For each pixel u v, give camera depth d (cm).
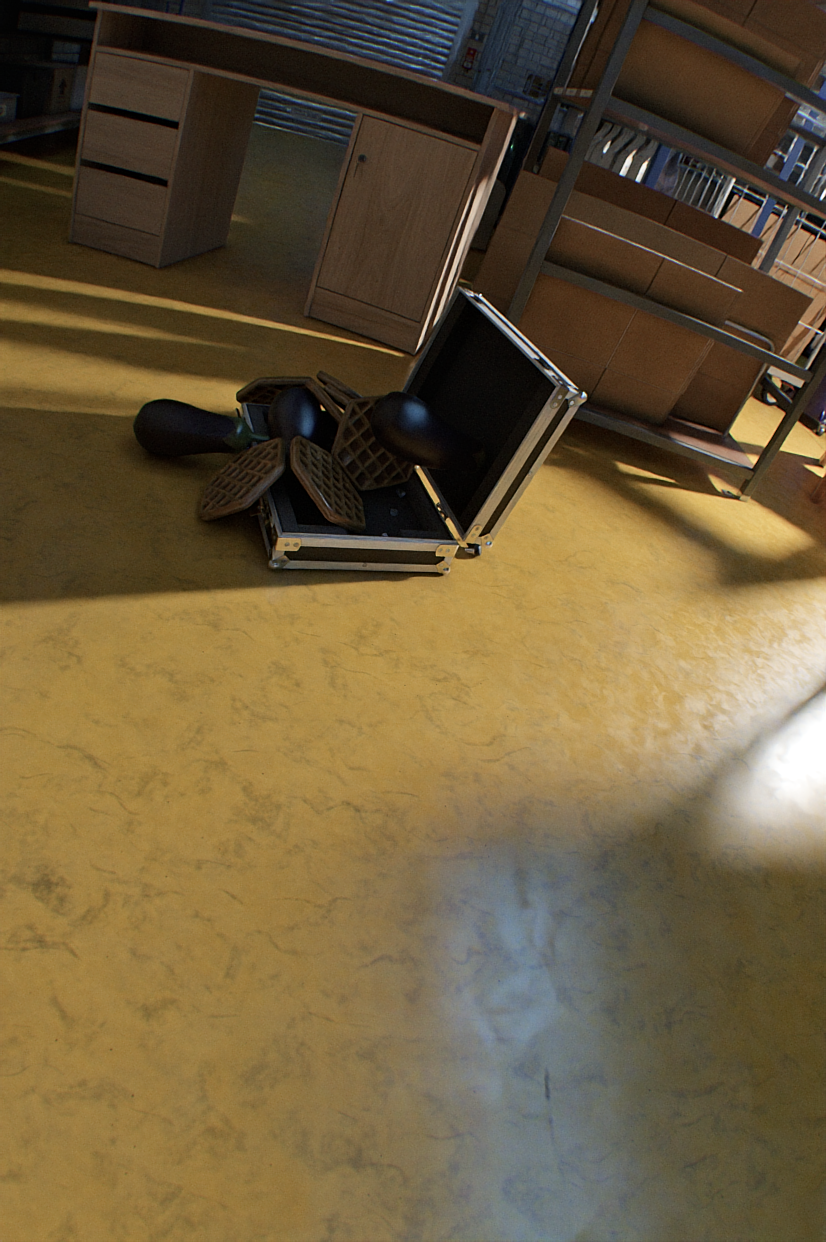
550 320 176.7
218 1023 61.8
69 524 107.1
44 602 93.8
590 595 137.9
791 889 96.1
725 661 136.1
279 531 111.0
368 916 75.6
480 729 102.4
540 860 88.2
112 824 73.8
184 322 178.2
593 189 179.8
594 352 182.9
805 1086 71.9
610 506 170.7
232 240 249.8
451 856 84.9
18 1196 44.3
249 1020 63.0
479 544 125.8
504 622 122.9
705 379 204.3
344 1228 50.7
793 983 83.4
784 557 185.0
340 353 191.1
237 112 200.8
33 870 66.6
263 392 138.9
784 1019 78.8
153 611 99.5
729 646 140.8
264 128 565.7
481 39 548.0
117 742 81.7
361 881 78.7
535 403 112.2
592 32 154.1
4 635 87.3
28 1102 50.3
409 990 70.4
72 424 127.8
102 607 96.8
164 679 91.2
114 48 168.0
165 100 173.0
